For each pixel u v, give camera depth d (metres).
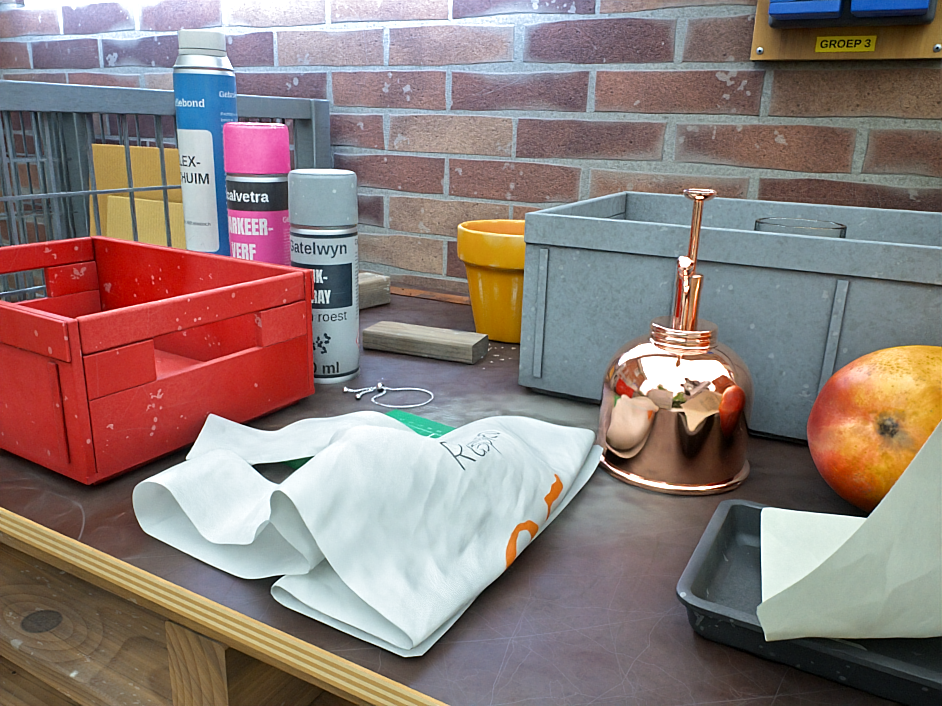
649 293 0.642
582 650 0.372
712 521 0.447
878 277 0.557
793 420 0.613
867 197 0.889
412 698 0.343
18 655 0.569
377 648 0.369
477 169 1.128
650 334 0.555
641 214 0.919
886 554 0.302
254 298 0.601
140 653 0.562
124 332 0.506
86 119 0.865
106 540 0.454
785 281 0.590
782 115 0.912
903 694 0.337
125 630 0.586
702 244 0.609
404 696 0.345
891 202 0.879
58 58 1.523
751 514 0.468
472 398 0.707
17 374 0.517
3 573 0.653
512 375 0.774
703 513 0.508
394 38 1.143
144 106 0.912
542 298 0.685
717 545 0.435
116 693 0.523
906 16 0.797
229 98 0.812
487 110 1.097
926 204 0.862
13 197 0.804
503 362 0.816
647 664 0.363
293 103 1.129
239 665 0.442
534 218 0.669
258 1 1.249
